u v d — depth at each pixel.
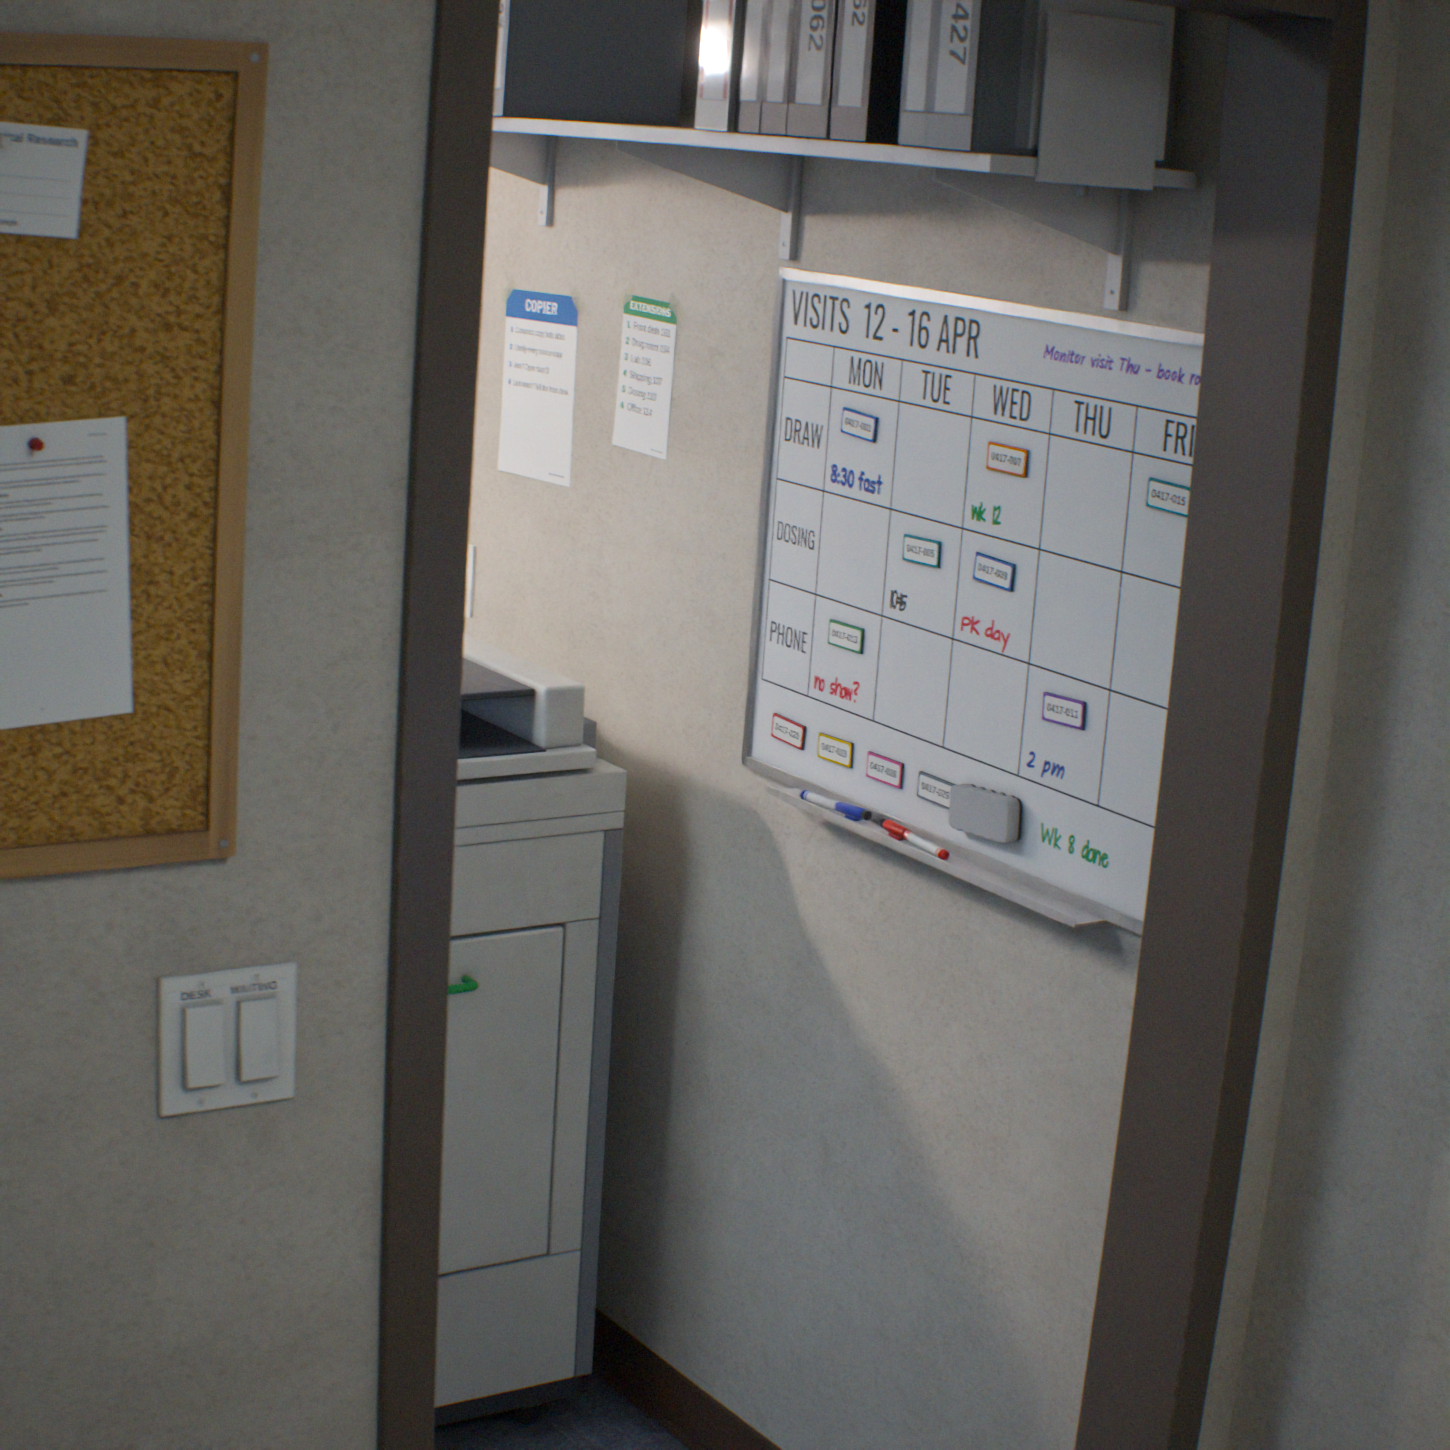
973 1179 3.136
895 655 3.191
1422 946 2.514
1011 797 3.010
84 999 1.897
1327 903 2.621
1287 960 2.644
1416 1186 2.533
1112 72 2.591
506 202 3.942
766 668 3.423
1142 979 2.703
